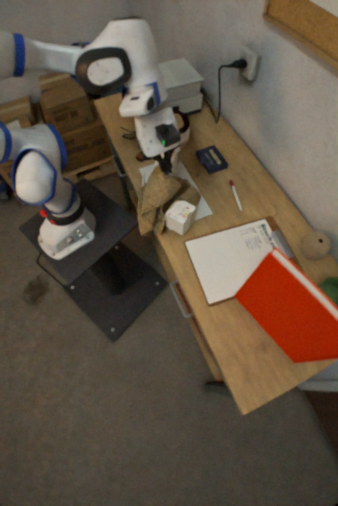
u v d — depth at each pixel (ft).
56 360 4.875
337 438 3.821
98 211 3.409
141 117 1.980
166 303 5.350
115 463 4.081
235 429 4.296
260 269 1.811
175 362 4.838
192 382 4.674
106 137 6.063
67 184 2.546
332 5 1.586
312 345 1.799
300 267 2.643
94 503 3.769
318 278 2.595
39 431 4.300
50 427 4.336
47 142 2.274
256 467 3.999
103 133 5.938
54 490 3.846
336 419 3.706
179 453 4.146
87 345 5.001
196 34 3.540
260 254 2.715
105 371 4.783
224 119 3.802
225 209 2.995
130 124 3.689
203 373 4.740
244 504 3.725
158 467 4.050
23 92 6.173
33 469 3.997
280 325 2.048
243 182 3.170
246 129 3.396
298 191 2.919
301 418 4.323
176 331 5.095
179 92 3.346
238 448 4.153
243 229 2.855
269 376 2.199
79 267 3.054
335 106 2.057
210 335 2.372
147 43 1.625
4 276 5.678
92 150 6.197
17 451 4.127
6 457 4.066
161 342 5.007
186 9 3.480
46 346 4.994
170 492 3.862
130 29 1.543
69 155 6.029
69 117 5.408
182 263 2.701
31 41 1.674
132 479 3.964
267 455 4.078
